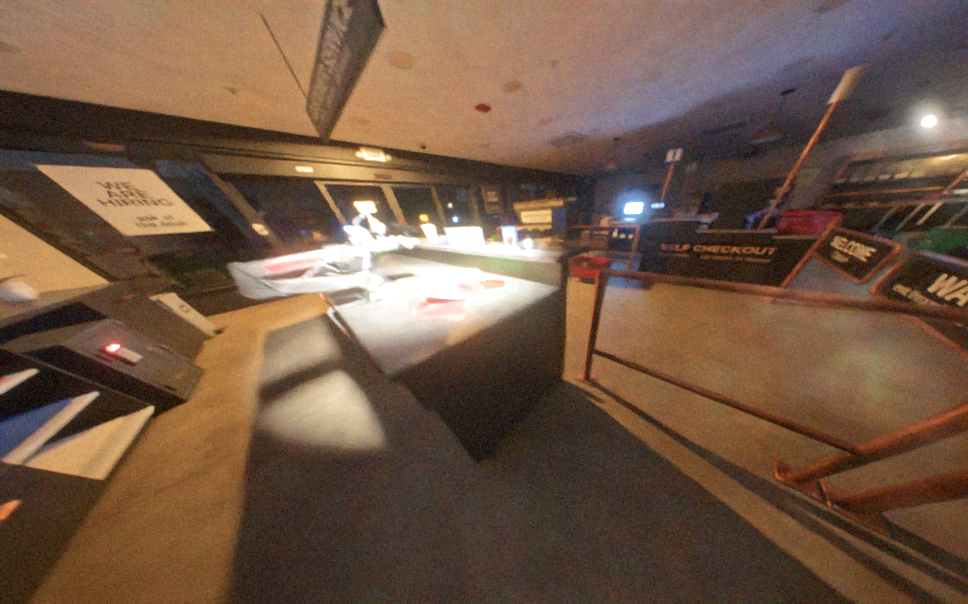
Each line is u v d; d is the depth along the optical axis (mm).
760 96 2593
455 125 2765
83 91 1663
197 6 1114
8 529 602
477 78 1860
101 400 1046
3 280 1232
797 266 1728
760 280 2106
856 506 642
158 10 1119
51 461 879
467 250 954
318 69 1073
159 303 1792
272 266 543
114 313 1335
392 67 1653
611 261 2664
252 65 1531
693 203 7197
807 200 5677
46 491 695
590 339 1013
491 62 1679
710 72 2027
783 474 749
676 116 3008
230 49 1386
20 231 1766
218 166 2335
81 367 1021
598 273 789
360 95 1978
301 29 1284
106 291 1412
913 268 817
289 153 2680
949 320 376
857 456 574
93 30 1198
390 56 1550
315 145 2816
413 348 466
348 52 854
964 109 3622
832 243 1427
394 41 1418
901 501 560
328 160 2976
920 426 474
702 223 3434
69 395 983
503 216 3229
